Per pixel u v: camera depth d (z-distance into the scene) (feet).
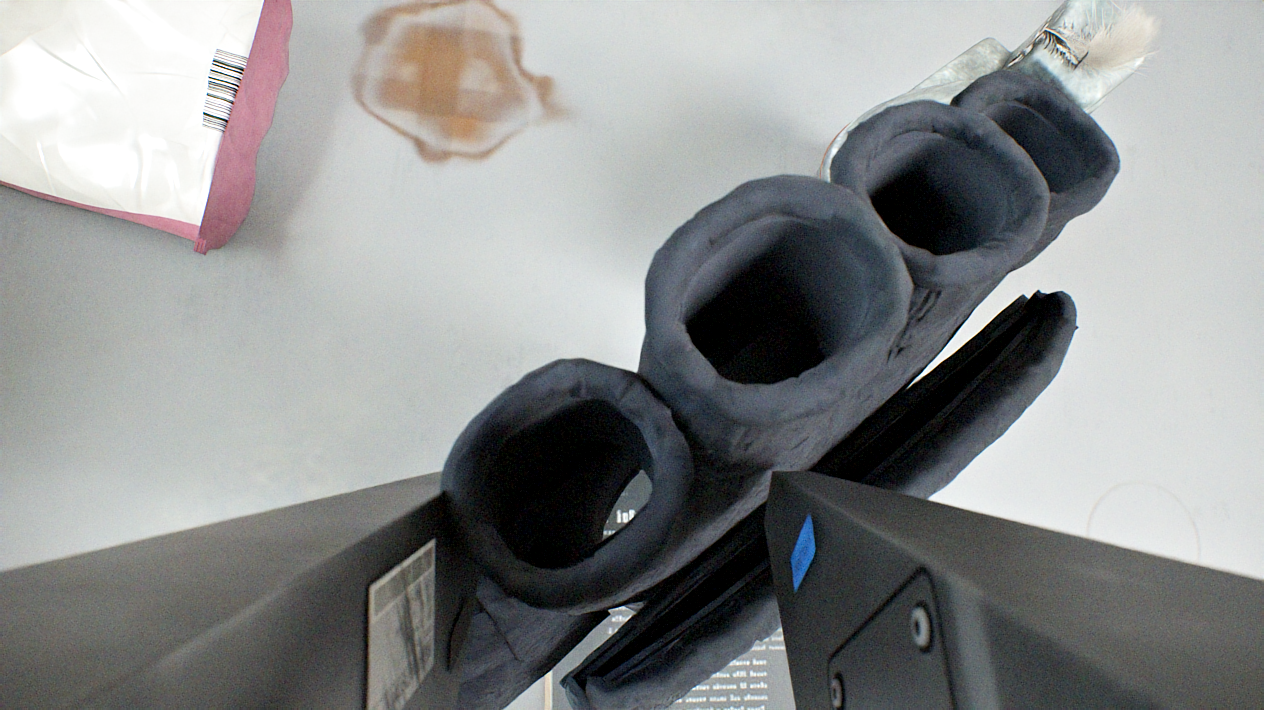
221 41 1.088
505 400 0.311
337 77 1.252
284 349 1.174
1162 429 1.347
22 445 1.106
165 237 1.177
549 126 1.286
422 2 1.289
